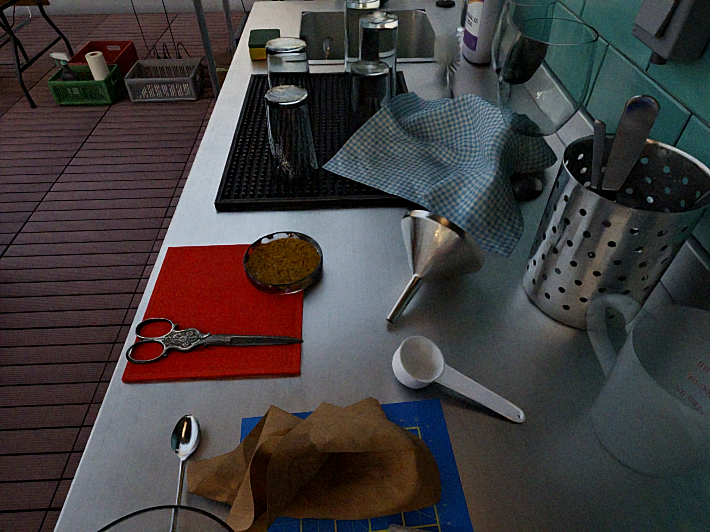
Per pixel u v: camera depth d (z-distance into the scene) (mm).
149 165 2347
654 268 411
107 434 398
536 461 380
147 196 2157
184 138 2537
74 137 2549
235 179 666
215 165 698
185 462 374
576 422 404
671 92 509
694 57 462
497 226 581
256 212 616
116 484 369
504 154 587
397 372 415
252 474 319
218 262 543
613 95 616
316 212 615
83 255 1874
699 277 464
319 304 501
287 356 449
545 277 524
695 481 368
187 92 2863
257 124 772
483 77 920
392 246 567
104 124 2654
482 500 359
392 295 510
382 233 584
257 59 989
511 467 377
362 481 349
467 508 352
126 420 407
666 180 449
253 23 1157
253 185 646
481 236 574
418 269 483
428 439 391
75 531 345
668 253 401
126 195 2164
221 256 550
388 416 406
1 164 2359
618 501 358
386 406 413
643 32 494
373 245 568
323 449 323
